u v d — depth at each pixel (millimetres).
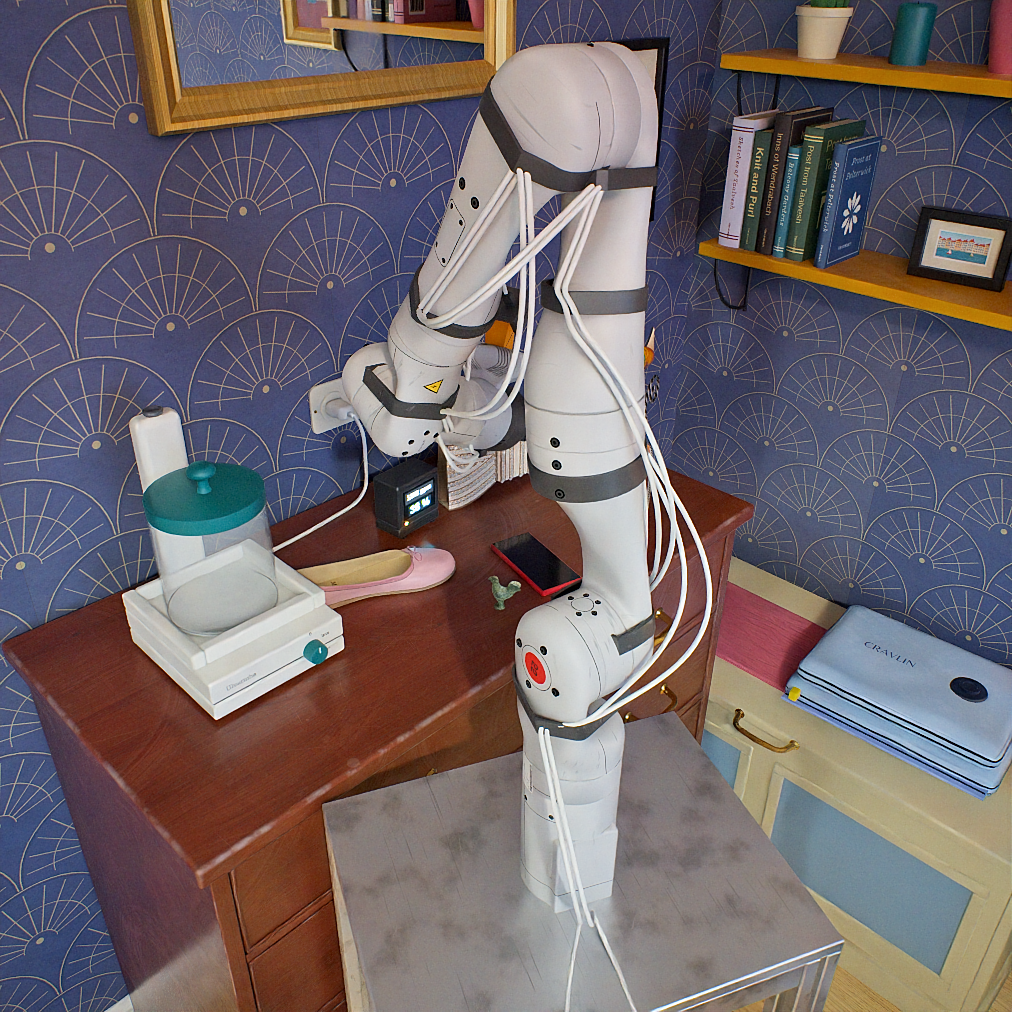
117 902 1414
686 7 1796
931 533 1958
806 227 1731
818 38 1622
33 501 1230
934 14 1522
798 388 2057
